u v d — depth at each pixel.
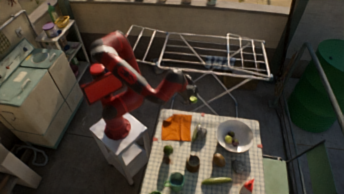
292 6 2.096
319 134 2.331
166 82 1.036
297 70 2.849
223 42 2.755
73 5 2.712
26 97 1.747
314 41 2.483
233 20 2.499
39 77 1.899
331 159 2.125
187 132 1.536
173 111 1.667
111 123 1.445
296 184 1.977
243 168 1.334
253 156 1.400
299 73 2.880
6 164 1.616
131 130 1.625
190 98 1.264
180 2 2.487
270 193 1.513
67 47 2.675
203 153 1.427
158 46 2.994
